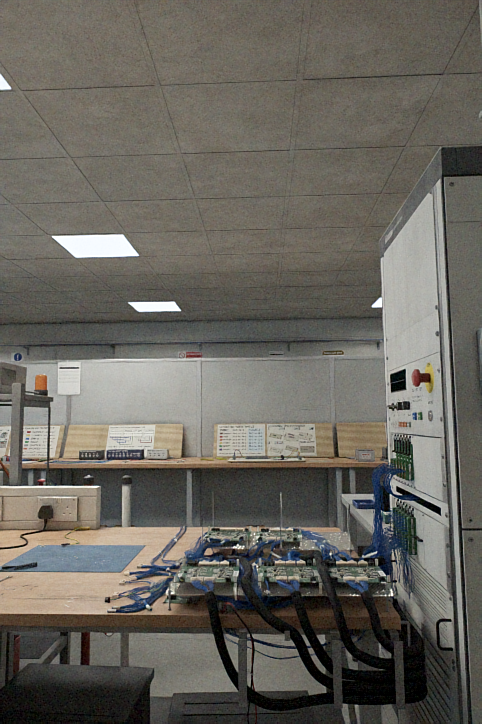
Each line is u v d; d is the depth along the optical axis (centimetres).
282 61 216.4
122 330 784.7
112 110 249.6
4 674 190.2
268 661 270.1
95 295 618.2
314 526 477.2
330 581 111.6
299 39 203.9
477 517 103.9
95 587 129.1
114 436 486.4
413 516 134.8
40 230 405.2
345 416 486.1
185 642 294.0
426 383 122.9
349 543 156.2
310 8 188.3
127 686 153.7
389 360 158.8
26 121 258.3
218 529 168.2
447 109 251.2
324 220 390.6
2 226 397.0
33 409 500.8
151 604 116.8
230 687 244.2
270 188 335.5
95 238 425.1
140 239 428.1
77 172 311.1
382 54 212.9
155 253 464.4
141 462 429.8
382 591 113.2
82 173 313.1
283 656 275.6
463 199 110.7
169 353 777.7
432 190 117.2
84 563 150.1
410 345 136.1
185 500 485.2
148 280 554.2
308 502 479.7
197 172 312.9
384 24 196.7
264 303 669.5
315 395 489.4
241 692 103.9
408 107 249.4
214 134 271.5
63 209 366.1
